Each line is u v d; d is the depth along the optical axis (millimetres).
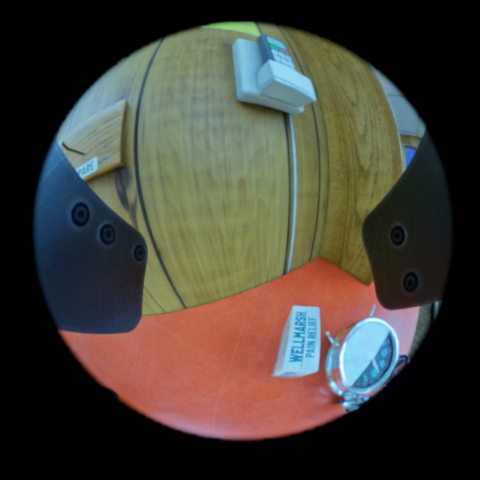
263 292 228
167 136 106
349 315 137
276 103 117
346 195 205
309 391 50
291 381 72
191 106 100
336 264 260
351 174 180
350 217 208
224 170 151
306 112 159
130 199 113
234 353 121
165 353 106
